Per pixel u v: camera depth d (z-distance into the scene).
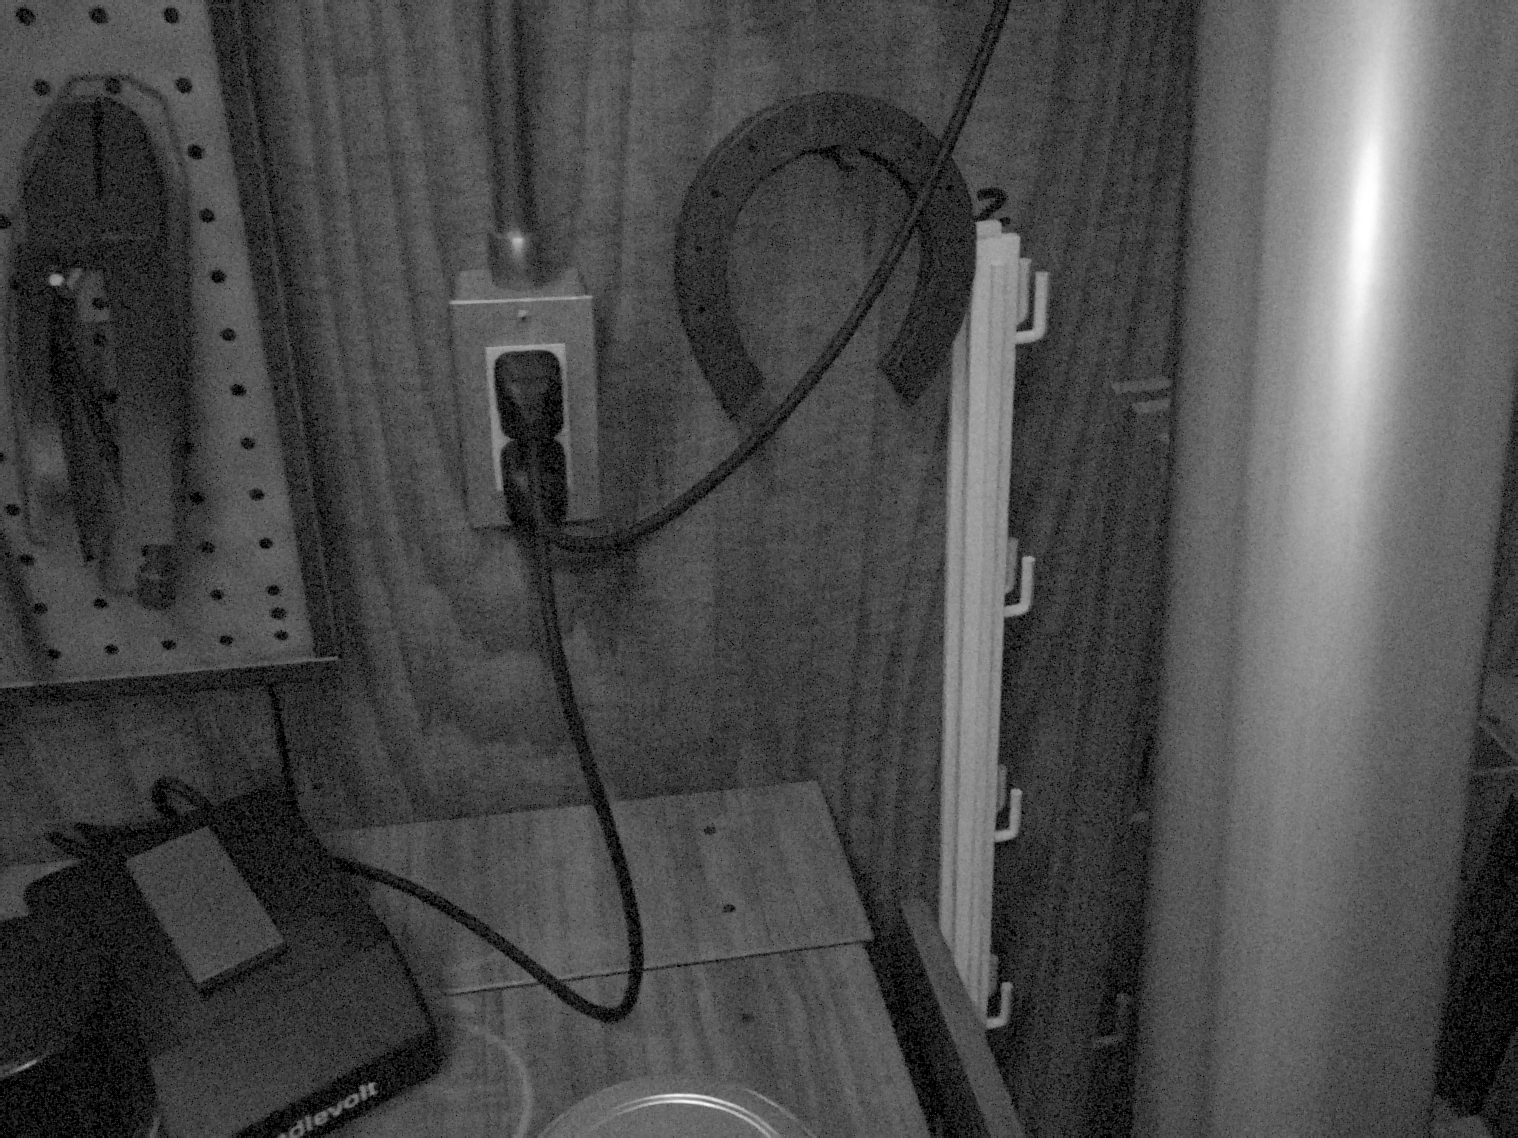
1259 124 0.127
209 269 0.571
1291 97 0.124
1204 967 0.150
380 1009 0.587
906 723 0.800
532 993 0.650
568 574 0.706
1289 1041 0.145
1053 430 0.718
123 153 0.526
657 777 0.785
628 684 0.748
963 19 0.603
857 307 0.574
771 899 0.707
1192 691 0.145
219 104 0.540
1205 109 0.133
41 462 0.577
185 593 0.643
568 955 0.671
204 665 0.663
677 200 0.619
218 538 0.632
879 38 0.600
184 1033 0.557
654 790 0.789
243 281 0.576
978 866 0.794
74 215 0.535
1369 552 0.131
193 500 0.623
